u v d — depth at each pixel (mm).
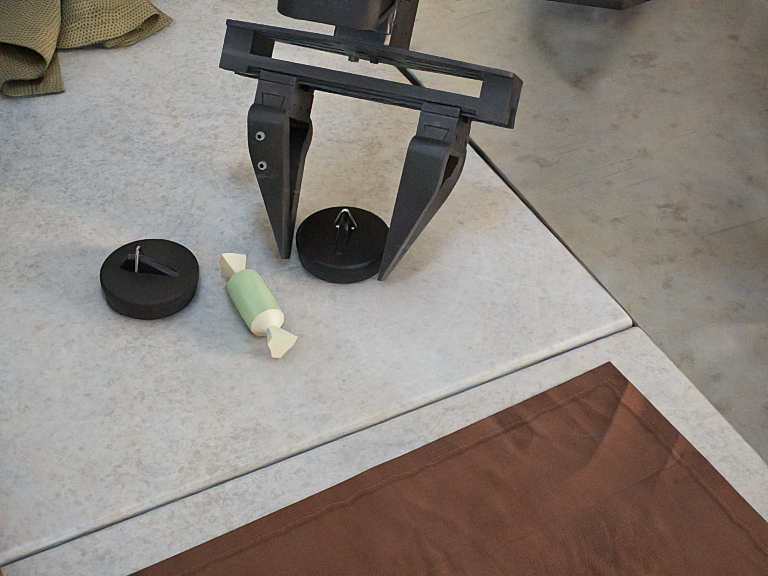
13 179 770
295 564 583
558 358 678
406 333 688
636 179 1010
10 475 615
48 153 788
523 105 1075
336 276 707
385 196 767
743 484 622
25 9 857
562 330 692
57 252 726
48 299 699
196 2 912
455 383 664
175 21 894
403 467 623
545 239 743
